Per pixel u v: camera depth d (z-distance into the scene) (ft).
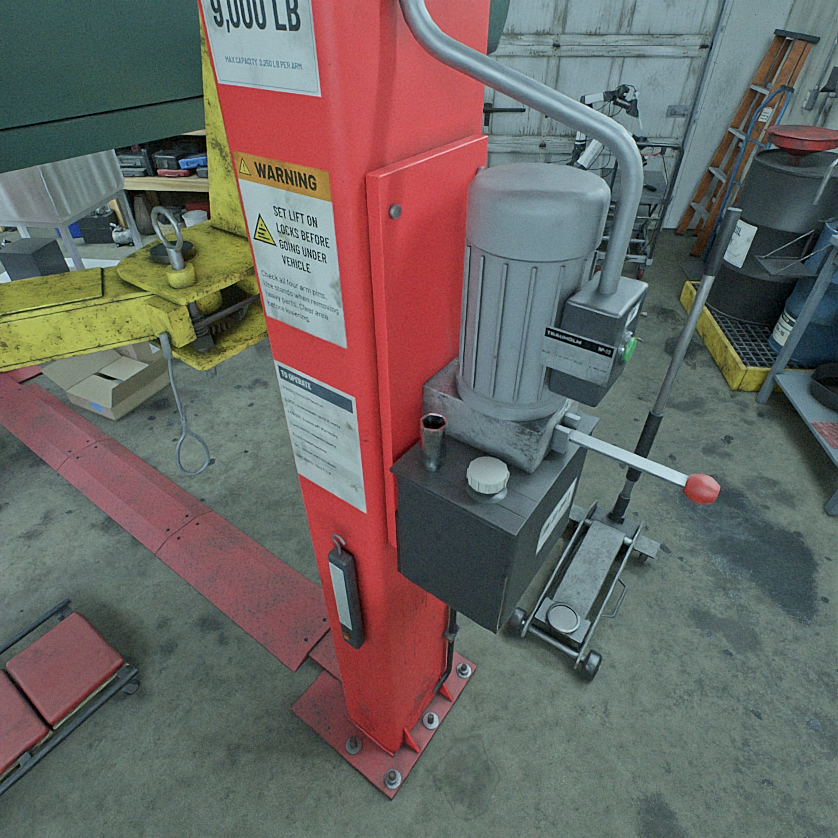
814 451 8.405
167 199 16.889
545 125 14.306
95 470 8.008
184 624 6.212
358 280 1.988
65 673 5.432
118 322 2.358
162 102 3.697
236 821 4.757
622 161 1.704
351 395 2.347
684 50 12.952
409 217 1.976
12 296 2.268
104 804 4.860
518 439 2.358
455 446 2.582
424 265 2.180
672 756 5.134
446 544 2.528
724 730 5.308
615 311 1.881
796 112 11.877
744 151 12.210
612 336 1.918
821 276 7.859
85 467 8.059
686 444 8.547
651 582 6.607
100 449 8.366
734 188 14.508
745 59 13.039
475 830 4.697
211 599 6.436
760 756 5.129
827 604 6.363
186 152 14.873
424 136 1.971
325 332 2.215
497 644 6.005
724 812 4.788
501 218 1.826
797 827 4.700
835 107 10.576
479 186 1.892
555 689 5.622
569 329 2.007
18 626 6.204
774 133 9.069
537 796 4.889
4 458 8.386
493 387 2.269
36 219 9.791
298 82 1.629
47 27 2.929
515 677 5.721
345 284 1.994
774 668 5.779
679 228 15.242
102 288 2.336
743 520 7.350
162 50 3.460
